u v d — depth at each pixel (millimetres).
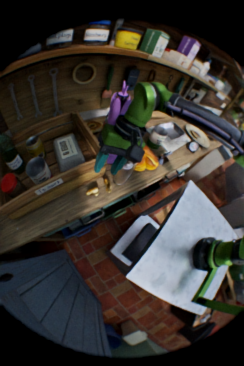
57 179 315
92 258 1088
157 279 382
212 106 1145
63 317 263
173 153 642
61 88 361
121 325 760
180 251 447
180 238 470
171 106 156
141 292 1029
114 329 745
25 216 350
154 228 1101
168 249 440
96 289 957
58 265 634
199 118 141
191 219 518
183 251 449
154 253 423
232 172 1504
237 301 707
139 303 963
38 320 140
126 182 500
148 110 191
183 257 438
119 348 470
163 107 174
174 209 519
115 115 318
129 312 893
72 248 1079
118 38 170
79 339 191
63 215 393
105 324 755
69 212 403
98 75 390
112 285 1011
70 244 1090
